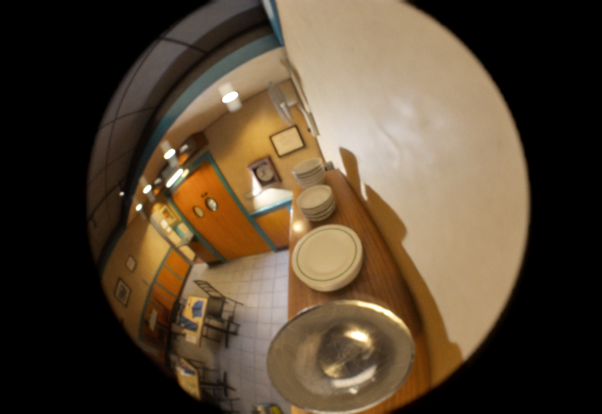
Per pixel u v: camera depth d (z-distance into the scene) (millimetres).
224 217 2143
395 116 114
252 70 608
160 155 834
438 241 102
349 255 276
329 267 278
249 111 1272
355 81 149
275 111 1308
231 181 1740
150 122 475
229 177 1704
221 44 324
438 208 96
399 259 233
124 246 957
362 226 380
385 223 279
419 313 139
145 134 511
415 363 61
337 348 142
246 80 725
